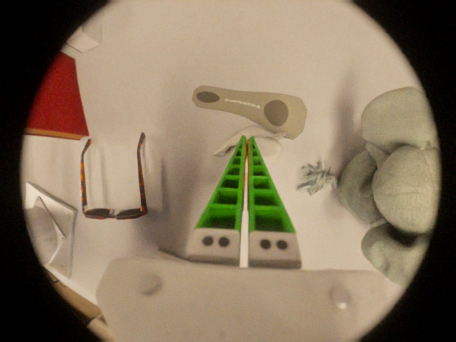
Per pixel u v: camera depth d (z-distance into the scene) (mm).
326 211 319
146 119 338
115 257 362
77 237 369
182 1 317
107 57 338
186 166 336
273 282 50
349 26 293
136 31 329
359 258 318
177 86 329
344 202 285
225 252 65
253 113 316
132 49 332
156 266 55
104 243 363
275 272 53
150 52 329
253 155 145
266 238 70
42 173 369
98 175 354
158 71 330
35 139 367
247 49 313
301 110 301
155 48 328
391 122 172
